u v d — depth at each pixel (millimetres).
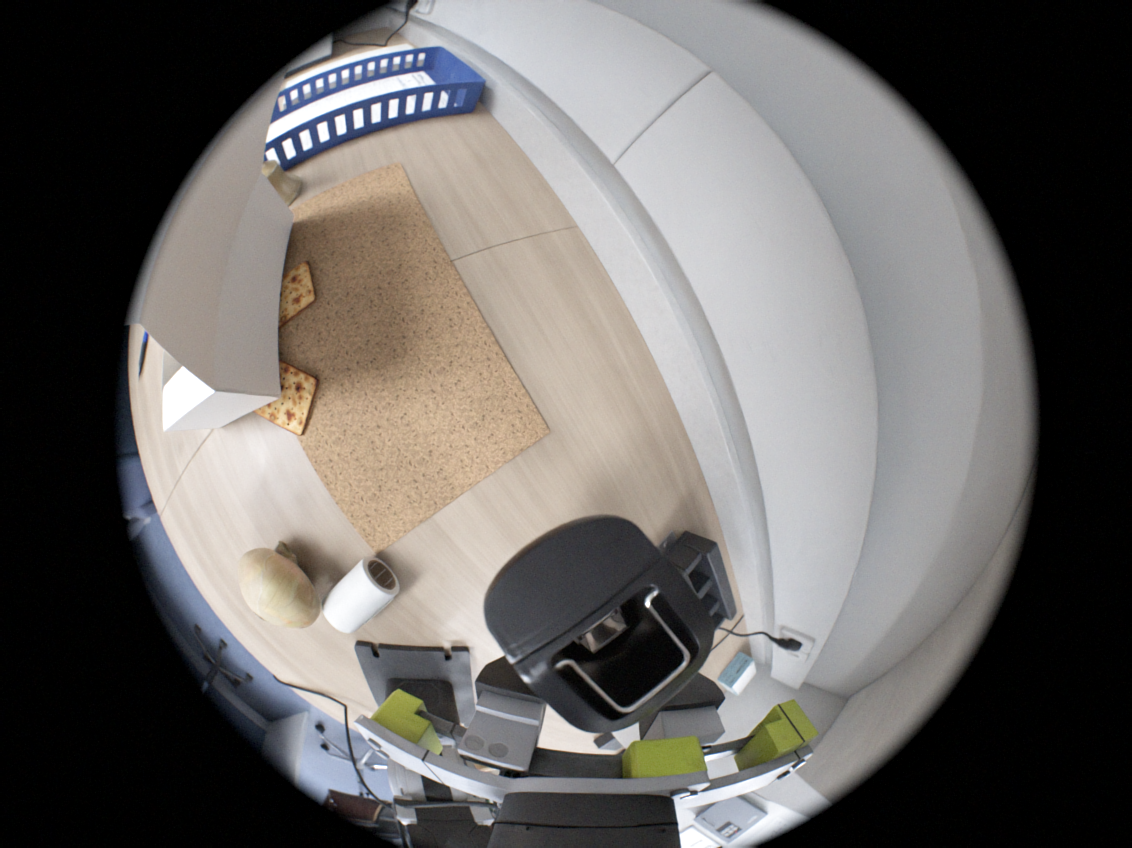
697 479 358
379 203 162
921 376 88
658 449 320
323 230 137
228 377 68
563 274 263
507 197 230
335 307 157
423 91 113
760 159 85
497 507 230
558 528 51
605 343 286
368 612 136
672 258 233
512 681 64
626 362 299
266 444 128
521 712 52
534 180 245
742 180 105
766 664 570
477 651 209
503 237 231
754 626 467
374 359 178
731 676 451
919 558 104
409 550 190
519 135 216
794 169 74
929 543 93
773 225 112
